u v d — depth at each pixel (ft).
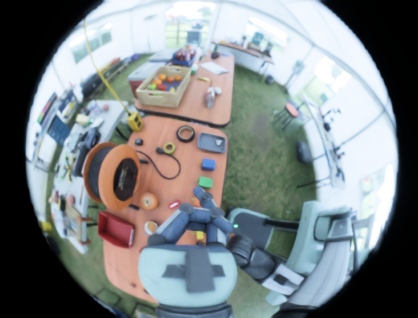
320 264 0.182
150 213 1.404
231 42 6.524
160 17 4.219
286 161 5.406
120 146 0.955
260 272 0.429
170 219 0.307
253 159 4.997
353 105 2.337
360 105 1.755
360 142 2.139
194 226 0.391
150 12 3.258
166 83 2.546
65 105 1.735
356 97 1.911
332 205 3.452
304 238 0.957
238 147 5.088
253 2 2.474
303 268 0.658
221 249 0.254
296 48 5.384
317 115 4.220
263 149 5.358
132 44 6.461
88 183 0.686
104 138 1.658
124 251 0.987
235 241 0.605
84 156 0.535
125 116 3.524
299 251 0.874
